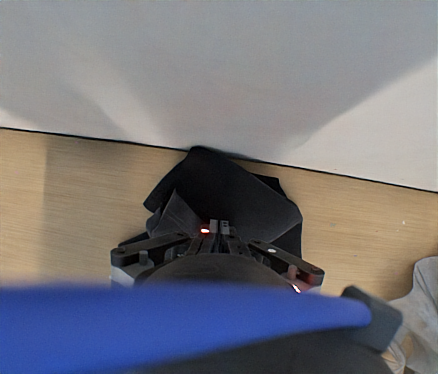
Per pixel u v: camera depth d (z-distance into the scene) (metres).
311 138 0.174
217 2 0.059
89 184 0.294
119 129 0.234
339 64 0.078
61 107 0.176
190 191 0.264
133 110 0.167
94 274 0.293
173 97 0.134
